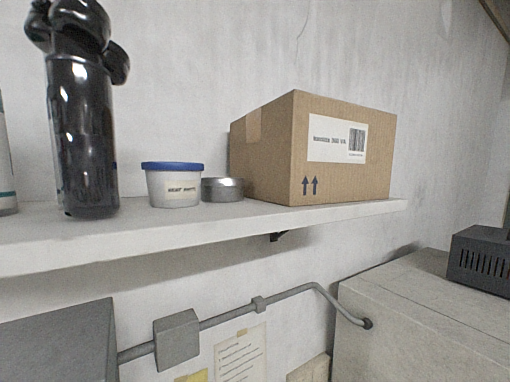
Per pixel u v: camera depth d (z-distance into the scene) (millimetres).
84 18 144
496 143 1423
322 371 671
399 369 497
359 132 302
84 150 164
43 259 127
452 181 1137
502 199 1415
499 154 1414
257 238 508
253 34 436
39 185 298
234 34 415
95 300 346
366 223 749
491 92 1287
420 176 926
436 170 1008
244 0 417
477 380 384
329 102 268
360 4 590
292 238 569
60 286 324
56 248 130
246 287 509
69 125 159
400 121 780
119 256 148
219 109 419
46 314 311
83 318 303
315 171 273
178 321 398
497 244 549
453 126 1047
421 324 454
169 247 165
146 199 322
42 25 154
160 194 238
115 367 320
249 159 344
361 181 319
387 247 852
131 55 333
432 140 943
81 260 137
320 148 271
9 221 173
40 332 276
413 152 864
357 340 586
